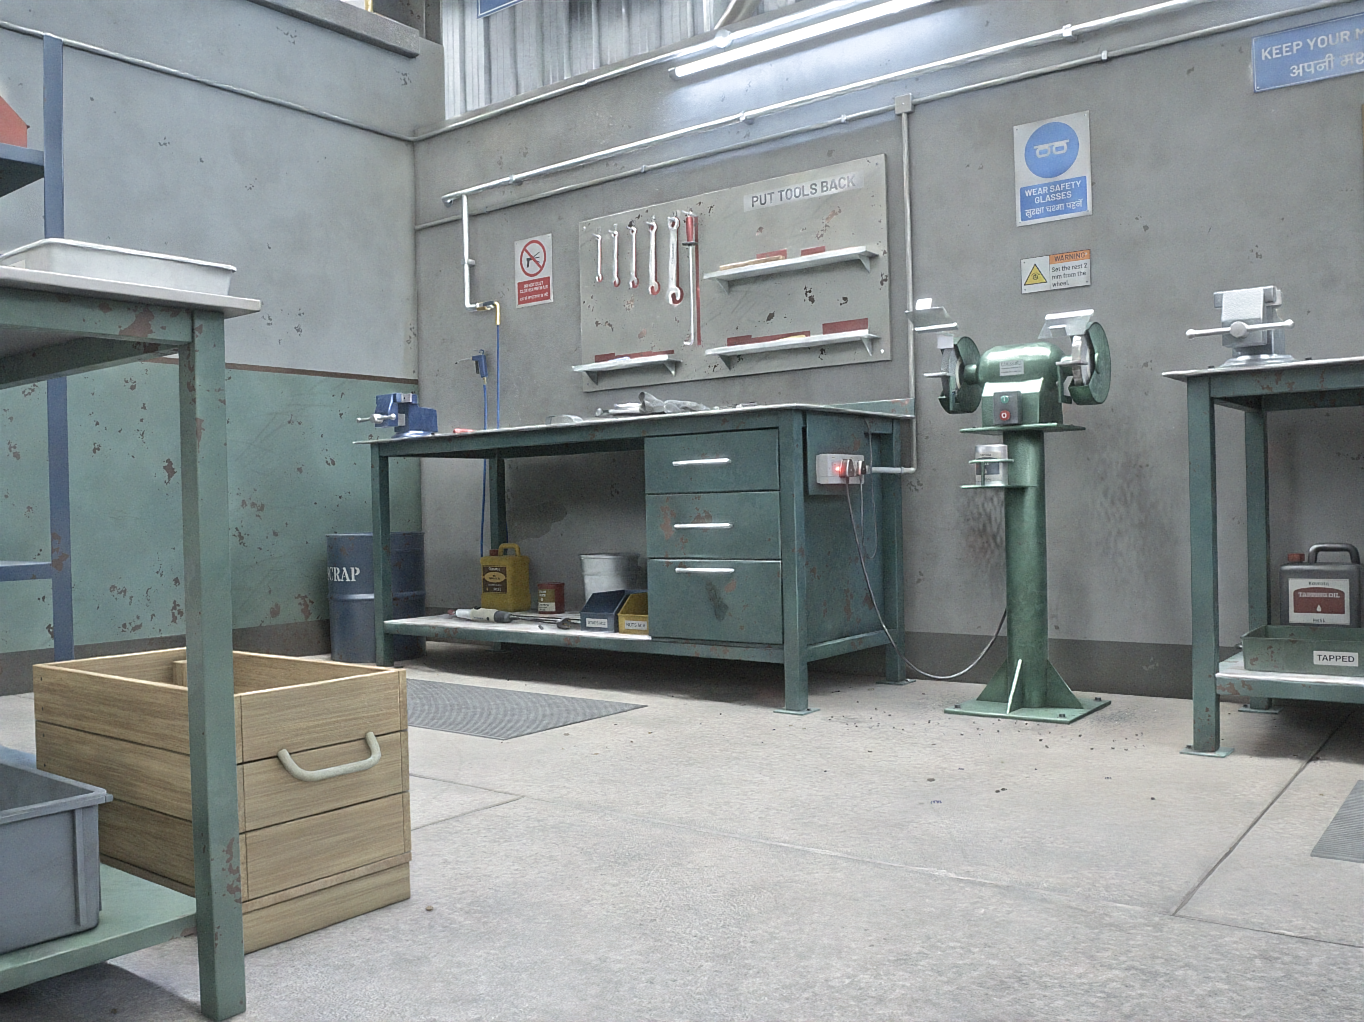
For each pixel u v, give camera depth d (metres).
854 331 3.885
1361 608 2.861
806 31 4.063
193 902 1.414
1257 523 3.129
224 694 1.370
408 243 5.387
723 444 3.452
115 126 4.281
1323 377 2.481
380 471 4.458
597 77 4.680
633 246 4.576
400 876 1.777
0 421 3.950
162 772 1.668
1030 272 3.623
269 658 1.990
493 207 5.062
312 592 4.950
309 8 4.894
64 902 1.293
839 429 3.508
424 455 4.638
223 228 4.636
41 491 4.058
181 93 4.493
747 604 3.411
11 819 1.239
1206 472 2.630
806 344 4.056
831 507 3.570
